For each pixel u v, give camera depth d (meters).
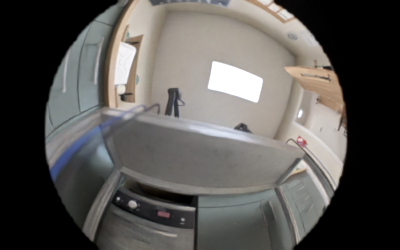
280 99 1.636
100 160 0.269
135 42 0.574
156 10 0.454
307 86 0.747
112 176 0.280
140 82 1.235
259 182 0.393
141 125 0.202
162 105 1.892
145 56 1.055
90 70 0.124
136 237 0.145
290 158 0.310
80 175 0.126
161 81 1.642
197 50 1.324
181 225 0.266
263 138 0.256
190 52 1.349
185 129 0.204
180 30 1.068
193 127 0.219
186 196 0.605
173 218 0.292
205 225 0.285
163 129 0.206
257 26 0.728
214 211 0.360
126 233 0.139
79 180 0.112
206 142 0.219
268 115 1.881
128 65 0.385
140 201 0.321
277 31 0.512
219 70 1.484
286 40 0.575
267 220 0.253
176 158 0.299
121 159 0.333
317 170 0.132
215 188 0.383
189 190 0.354
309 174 0.501
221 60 1.405
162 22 0.847
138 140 0.272
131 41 0.564
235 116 1.958
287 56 0.986
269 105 1.756
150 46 1.030
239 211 0.352
